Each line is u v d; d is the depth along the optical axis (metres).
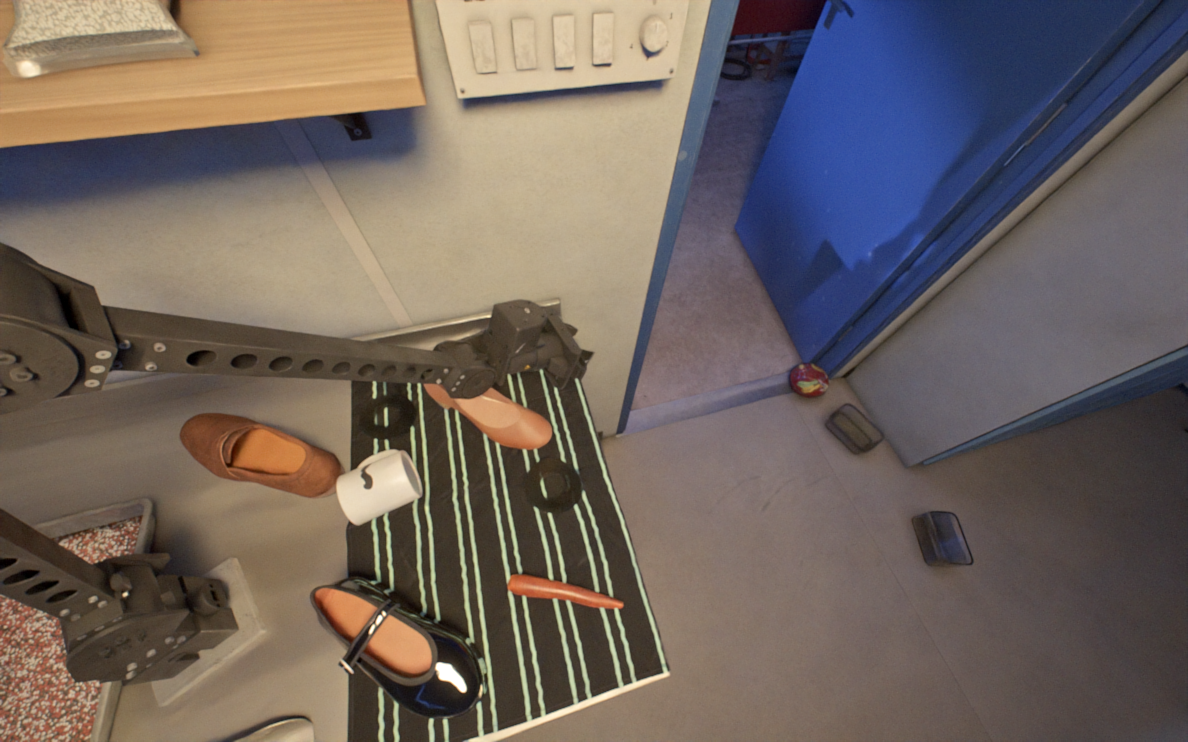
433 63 0.447
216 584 0.577
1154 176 0.855
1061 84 0.856
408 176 0.542
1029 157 0.964
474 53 0.408
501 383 0.617
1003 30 0.942
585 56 0.442
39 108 0.233
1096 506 1.555
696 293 2.024
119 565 0.442
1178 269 0.851
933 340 1.382
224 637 0.548
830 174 1.522
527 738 1.146
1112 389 1.060
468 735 0.525
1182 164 0.818
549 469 0.681
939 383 1.395
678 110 0.570
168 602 0.464
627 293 0.883
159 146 0.441
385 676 0.487
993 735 1.193
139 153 0.442
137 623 0.422
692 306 1.980
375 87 0.268
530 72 0.440
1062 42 0.846
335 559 0.622
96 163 0.438
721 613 1.322
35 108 0.232
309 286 0.643
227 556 0.618
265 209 0.527
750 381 1.777
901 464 1.609
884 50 1.241
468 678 0.501
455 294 0.744
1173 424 1.754
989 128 0.995
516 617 0.593
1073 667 1.287
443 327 0.787
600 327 0.962
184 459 0.690
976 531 1.489
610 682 0.559
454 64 0.415
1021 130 0.933
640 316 0.970
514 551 0.631
